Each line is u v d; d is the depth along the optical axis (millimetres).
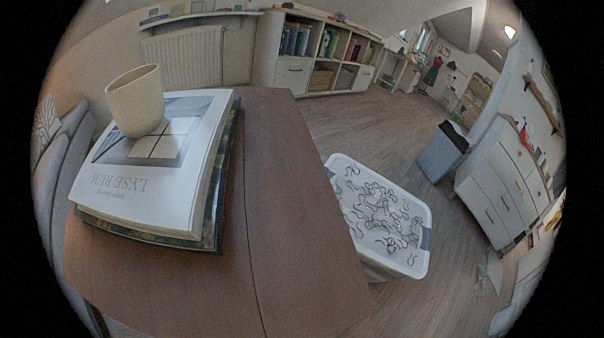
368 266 606
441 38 3022
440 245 706
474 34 1280
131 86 98
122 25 346
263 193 203
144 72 139
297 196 210
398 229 469
